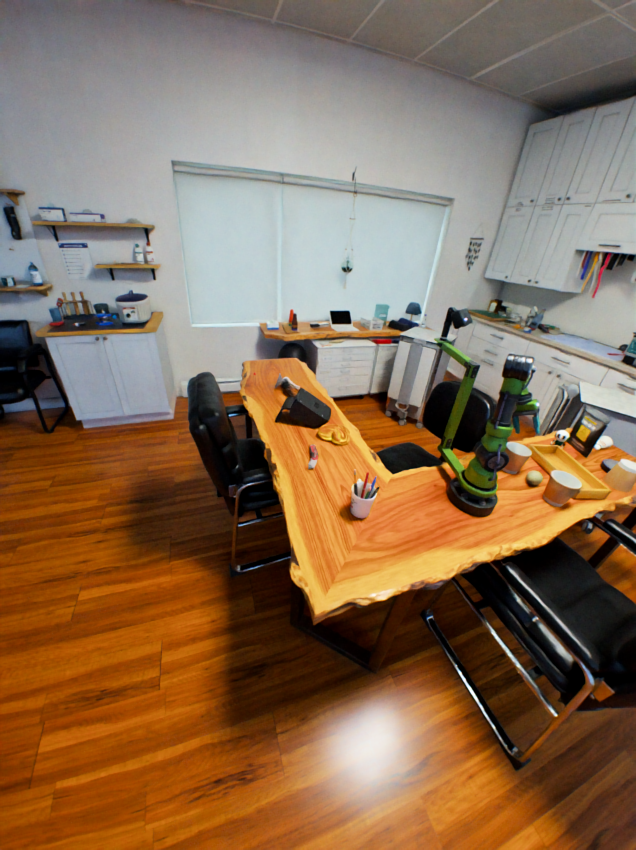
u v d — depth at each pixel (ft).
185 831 2.730
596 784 3.130
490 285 12.497
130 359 7.877
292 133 7.874
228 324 10.294
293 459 4.136
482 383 11.927
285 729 3.510
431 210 10.394
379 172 9.031
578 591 3.559
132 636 4.240
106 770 3.043
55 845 2.507
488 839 2.786
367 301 11.437
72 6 5.424
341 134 8.223
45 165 6.635
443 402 5.795
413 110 8.423
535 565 3.811
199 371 10.494
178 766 3.146
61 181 6.885
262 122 7.554
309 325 10.827
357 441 4.609
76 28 5.628
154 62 6.334
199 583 5.014
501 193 10.560
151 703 3.608
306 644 4.344
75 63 5.917
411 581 2.719
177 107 6.883
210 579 5.090
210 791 3.002
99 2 5.528
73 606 4.505
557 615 2.733
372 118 8.237
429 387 9.064
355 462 4.166
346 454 4.310
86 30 5.697
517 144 9.812
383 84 7.882
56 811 2.713
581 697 2.521
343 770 3.227
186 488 6.884
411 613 4.818
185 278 9.110
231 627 4.468
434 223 10.670
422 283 11.769
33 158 6.497
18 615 4.296
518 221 10.429
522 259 10.469
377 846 2.739
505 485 3.939
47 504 6.161
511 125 9.430
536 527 3.345
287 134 7.853
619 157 7.462
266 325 10.458
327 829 2.827
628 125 7.147
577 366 8.584
